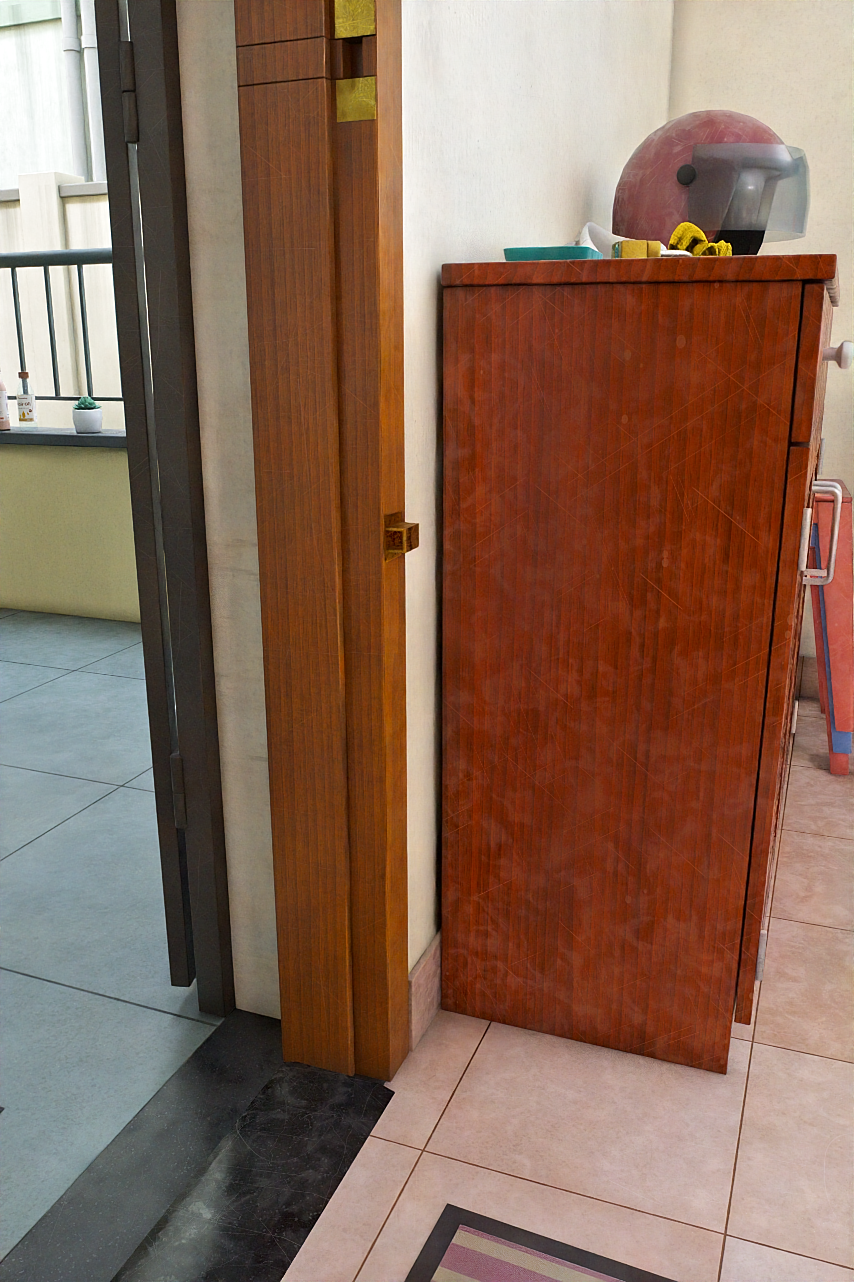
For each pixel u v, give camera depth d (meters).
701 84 2.200
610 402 1.037
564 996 1.240
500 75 1.201
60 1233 0.976
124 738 2.211
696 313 0.986
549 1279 0.920
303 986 1.173
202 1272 0.929
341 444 0.993
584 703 1.132
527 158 1.329
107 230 5.106
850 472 2.298
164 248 1.043
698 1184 1.034
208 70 1.002
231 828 1.240
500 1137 1.098
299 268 0.949
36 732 2.246
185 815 1.227
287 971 1.176
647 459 1.039
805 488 0.995
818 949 1.436
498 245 1.256
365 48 0.887
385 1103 1.147
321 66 0.893
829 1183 1.033
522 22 1.257
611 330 1.018
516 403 1.072
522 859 1.211
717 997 1.167
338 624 1.034
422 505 1.108
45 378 5.422
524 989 1.257
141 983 1.365
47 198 5.135
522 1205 1.010
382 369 0.963
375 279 0.938
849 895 1.576
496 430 1.087
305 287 0.952
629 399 1.030
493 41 1.168
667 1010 1.195
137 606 3.101
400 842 1.133
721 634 1.058
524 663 1.145
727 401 0.997
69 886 1.609
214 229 1.044
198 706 1.179
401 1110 1.138
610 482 1.058
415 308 1.036
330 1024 1.174
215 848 1.231
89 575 3.136
